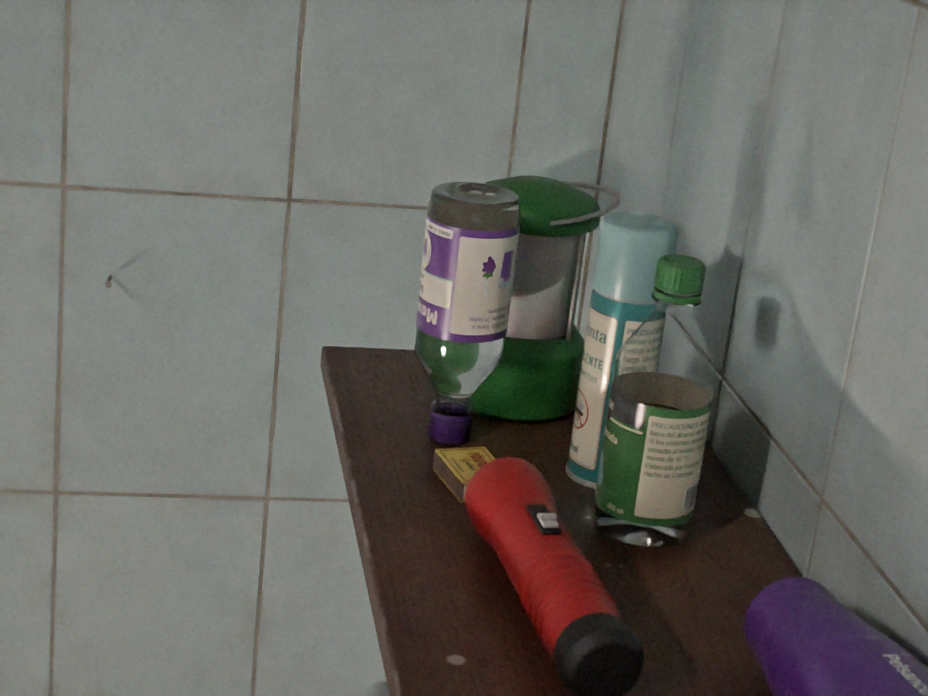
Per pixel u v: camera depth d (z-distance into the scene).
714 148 1.231
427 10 1.469
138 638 1.643
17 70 1.432
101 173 1.474
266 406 1.577
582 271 1.579
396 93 1.491
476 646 0.901
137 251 1.504
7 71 1.431
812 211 1.041
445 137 1.512
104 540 1.600
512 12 1.481
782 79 1.101
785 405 1.071
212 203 1.500
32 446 1.555
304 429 1.592
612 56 1.510
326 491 1.618
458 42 1.483
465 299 1.098
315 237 1.526
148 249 1.505
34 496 1.573
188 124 1.471
